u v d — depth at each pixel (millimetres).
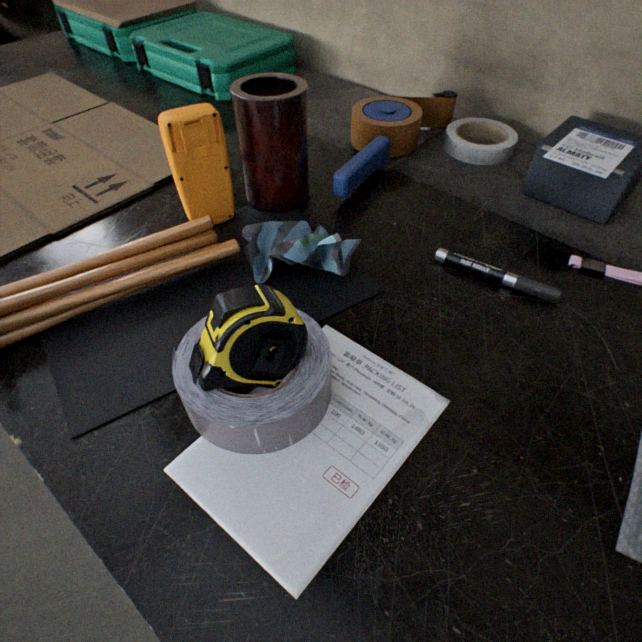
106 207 609
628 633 295
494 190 640
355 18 821
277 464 375
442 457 378
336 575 320
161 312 486
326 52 905
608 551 328
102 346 456
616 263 536
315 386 366
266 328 338
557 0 608
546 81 672
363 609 306
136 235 579
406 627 299
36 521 1129
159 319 480
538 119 710
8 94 855
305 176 594
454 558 326
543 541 333
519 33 660
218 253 503
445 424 398
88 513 350
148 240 489
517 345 455
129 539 337
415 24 754
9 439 1278
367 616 303
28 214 600
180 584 317
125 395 418
